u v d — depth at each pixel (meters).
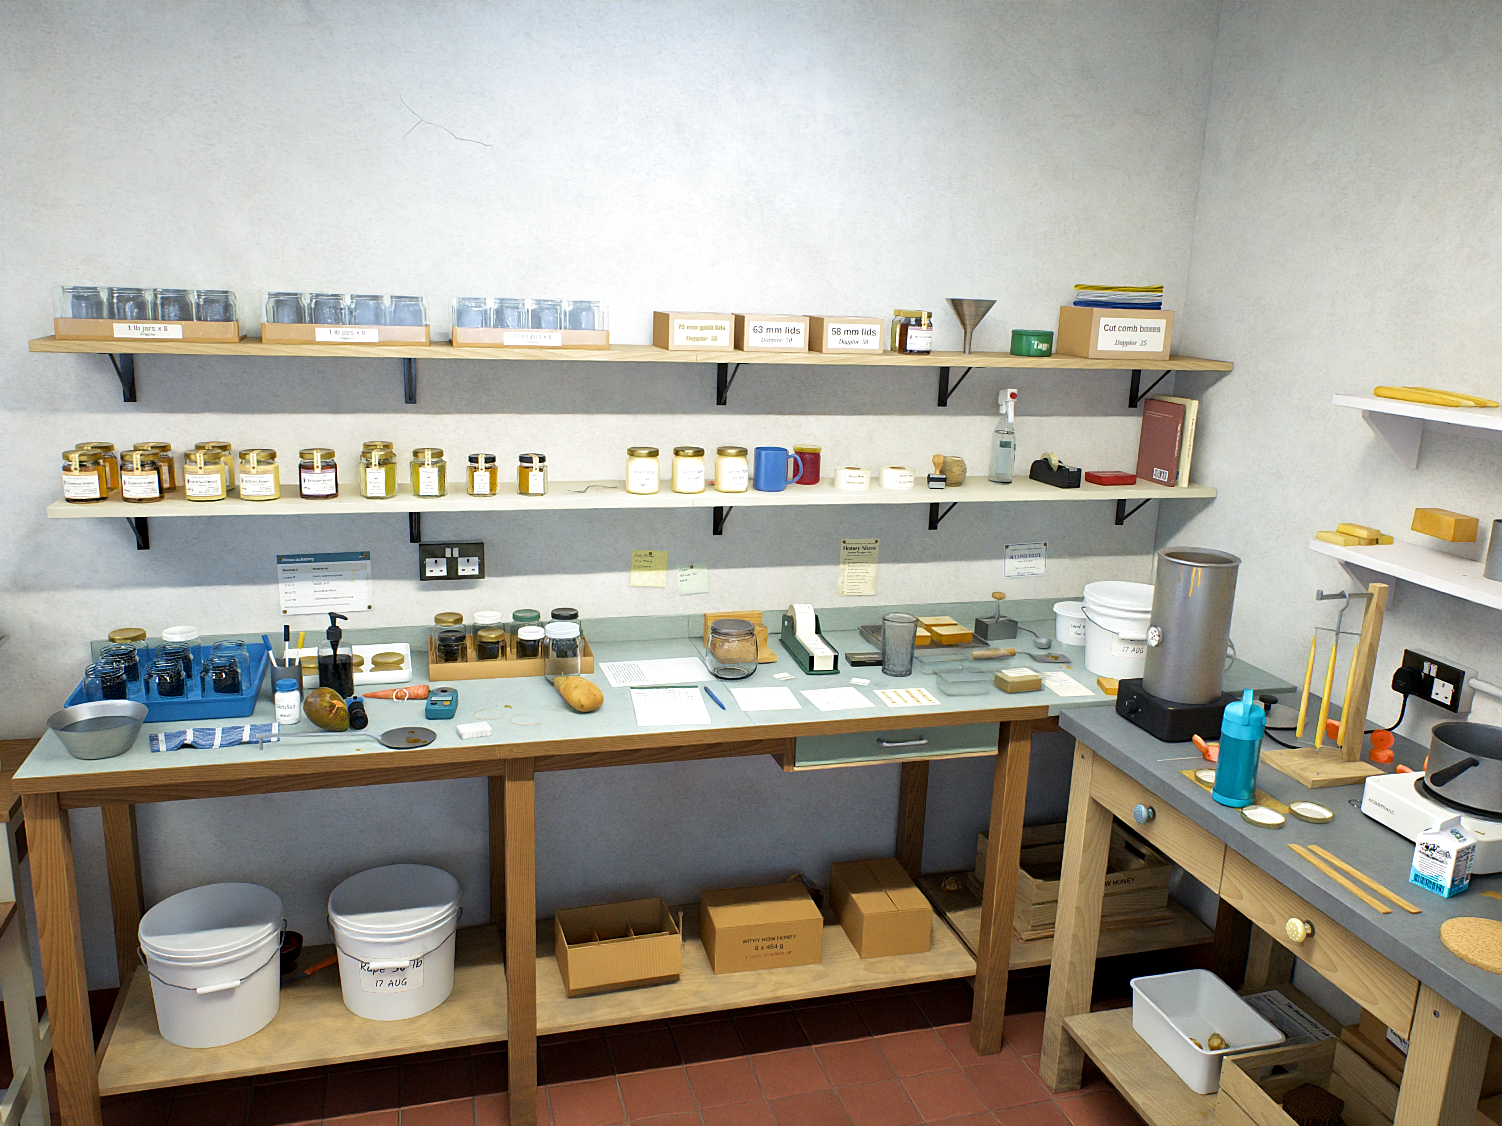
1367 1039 2.397
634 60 2.643
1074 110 2.954
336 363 2.628
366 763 2.232
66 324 2.282
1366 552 2.372
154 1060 2.428
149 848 2.774
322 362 2.619
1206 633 2.399
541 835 3.036
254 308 2.556
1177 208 3.097
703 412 2.882
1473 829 1.920
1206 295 3.082
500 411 2.750
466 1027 2.570
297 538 2.696
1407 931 1.740
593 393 2.798
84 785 2.102
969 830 3.397
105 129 2.400
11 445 2.492
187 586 2.656
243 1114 2.572
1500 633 2.286
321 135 2.510
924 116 2.854
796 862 3.264
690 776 3.111
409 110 2.545
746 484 2.757
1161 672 2.452
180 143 2.442
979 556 3.188
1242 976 3.039
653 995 2.708
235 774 2.170
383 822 2.914
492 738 2.319
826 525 3.043
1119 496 2.986
